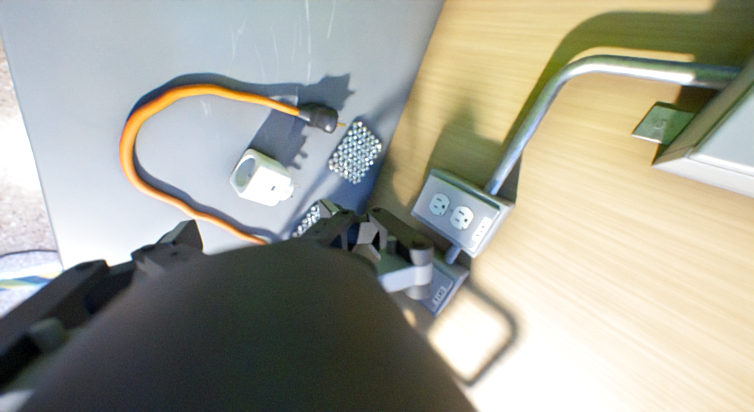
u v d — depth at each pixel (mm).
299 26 258
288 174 292
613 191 262
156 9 186
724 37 208
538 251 315
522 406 341
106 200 225
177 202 260
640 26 241
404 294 477
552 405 316
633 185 252
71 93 179
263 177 267
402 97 425
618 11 250
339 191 443
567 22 279
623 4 248
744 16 201
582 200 281
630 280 258
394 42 352
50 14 157
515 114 322
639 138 247
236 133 271
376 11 308
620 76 253
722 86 196
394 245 102
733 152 146
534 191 313
